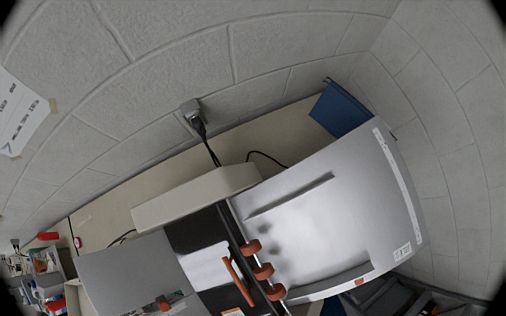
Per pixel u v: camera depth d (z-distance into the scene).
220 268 0.336
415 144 0.505
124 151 0.443
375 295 0.704
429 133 0.415
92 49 0.146
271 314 0.290
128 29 0.163
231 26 0.264
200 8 0.199
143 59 0.232
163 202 0.290
